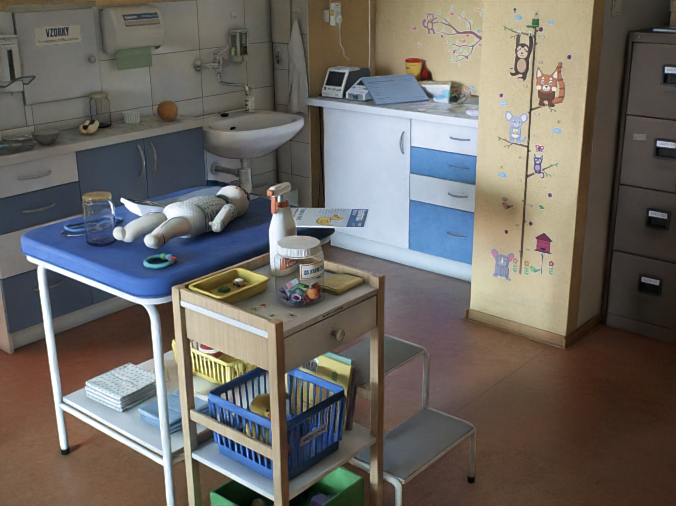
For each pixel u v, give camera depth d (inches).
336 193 192.45
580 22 131.30
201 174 170.45
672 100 137.74
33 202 143.56
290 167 200.28
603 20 132.91
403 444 103.52
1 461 115.87
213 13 179.21
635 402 129.23
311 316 81.86
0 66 143.19
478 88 189.63
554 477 111.05
